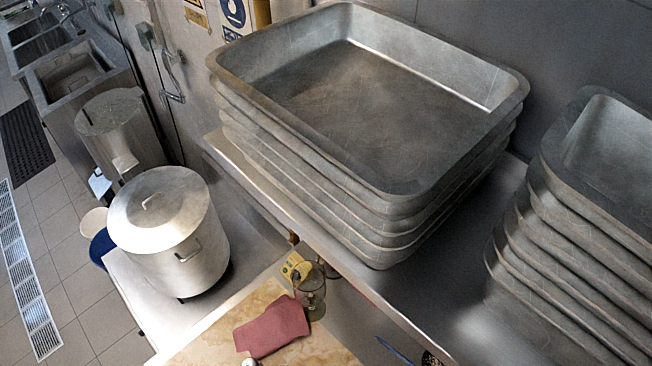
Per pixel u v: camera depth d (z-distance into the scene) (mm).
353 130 446
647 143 284
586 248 252
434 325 406
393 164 410
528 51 431
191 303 1562
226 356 901
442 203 370
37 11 2843
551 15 381
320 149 338
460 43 461
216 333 940
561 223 260
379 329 948
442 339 395
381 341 920
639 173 301
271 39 494
